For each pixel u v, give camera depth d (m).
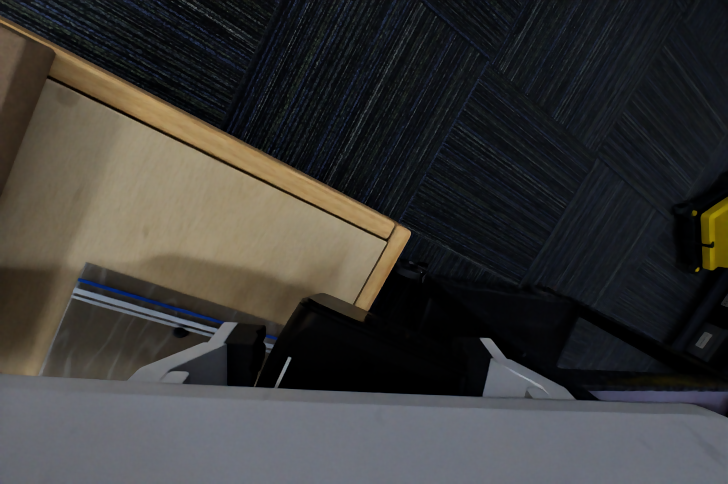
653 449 0.071
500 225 1.259
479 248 1.260
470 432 0.070
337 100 0.956
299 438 0.064
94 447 0.057
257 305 0.176
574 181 1.306
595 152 1.296
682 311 1.797
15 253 0.137
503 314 1.134
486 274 1.307
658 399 0.699
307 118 0.946
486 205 1.214
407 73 0.993
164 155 0.144
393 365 0.107
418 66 0.997
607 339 1.664
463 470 0.061
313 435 0.065
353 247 0.183
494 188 1.203
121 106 0.134
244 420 0.066
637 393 0.666
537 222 1.309
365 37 0.930
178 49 0.810
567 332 1.263
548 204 1.300
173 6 0.782
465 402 0.080
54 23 0.727
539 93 1.147
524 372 0.109
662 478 0.064
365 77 0.961
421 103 1.032
